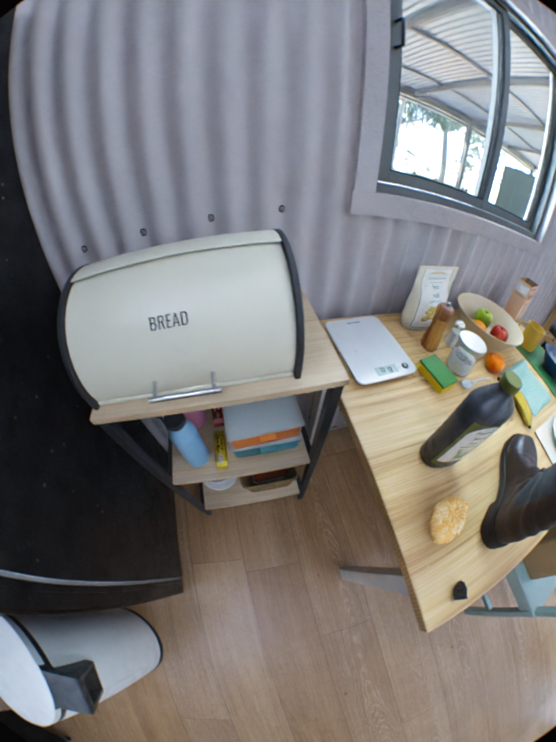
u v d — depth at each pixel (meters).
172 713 0.272
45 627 0.203
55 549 0.248
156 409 0.360
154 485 0.806
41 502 0.265
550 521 0.170
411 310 0.628
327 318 0.743
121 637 0.403
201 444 0.601
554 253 0.653
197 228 0.456
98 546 0.375
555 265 0.728
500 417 0.265
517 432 0.436
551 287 0.840
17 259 0.261
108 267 0.302
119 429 0.398
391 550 0.864
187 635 0.595
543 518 0.182
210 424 0.747
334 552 0.880
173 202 0.411
